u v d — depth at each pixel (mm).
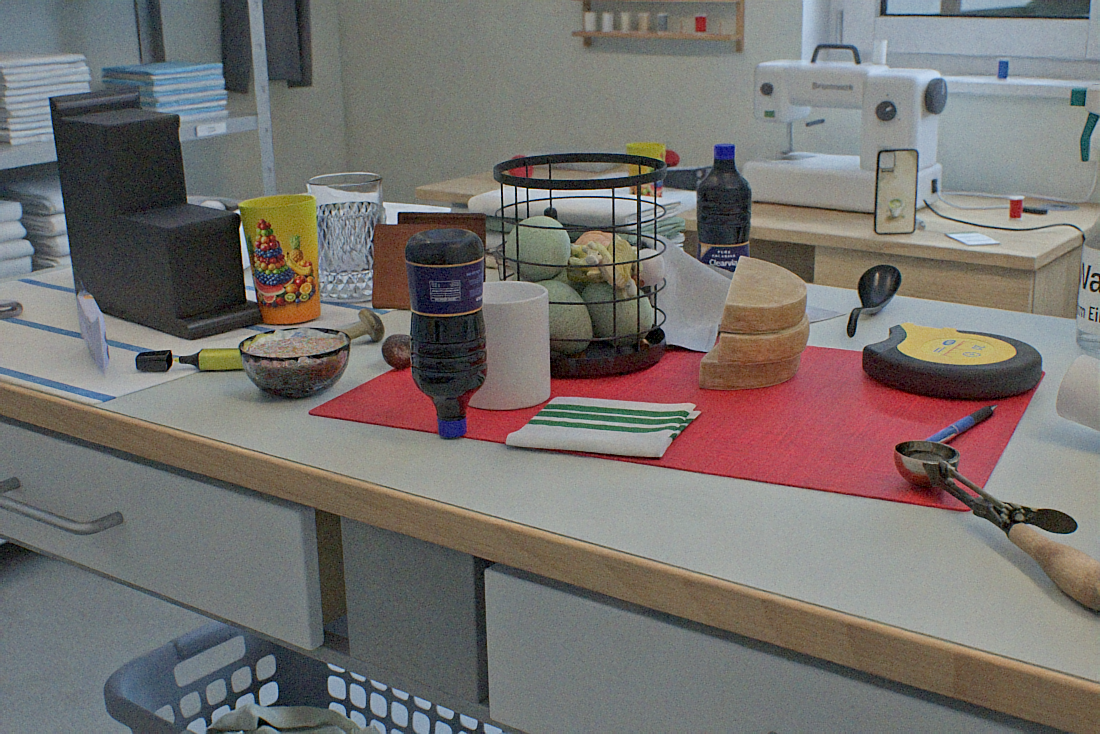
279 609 1216
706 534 974
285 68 3723
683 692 974
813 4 3252
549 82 3678
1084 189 2945
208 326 1481
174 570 1293
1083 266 1356
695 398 1251
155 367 1360
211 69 3297
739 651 937
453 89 3871
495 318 1205
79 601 2956
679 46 3426
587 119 3636
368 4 3978
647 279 1354
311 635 1203
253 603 1236
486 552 1016
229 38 3698
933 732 865
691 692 970
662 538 969
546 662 1044
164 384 1331
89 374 1363
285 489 1131
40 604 2946
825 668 907
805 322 1289
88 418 1269
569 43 3612
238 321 1504
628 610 990
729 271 1587
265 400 1278
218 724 1806
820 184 2855
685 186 3112
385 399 1266
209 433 1196
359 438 1176
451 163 3940
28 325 1543
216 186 3801
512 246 1309
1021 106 2980
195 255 1476
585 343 1325
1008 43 3074
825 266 2697
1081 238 2632
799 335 1274
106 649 2752
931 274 2575
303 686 1966
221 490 1225
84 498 1352
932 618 849
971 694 814
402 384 1308
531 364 1225
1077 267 2674
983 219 2753
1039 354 1262
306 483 1115
